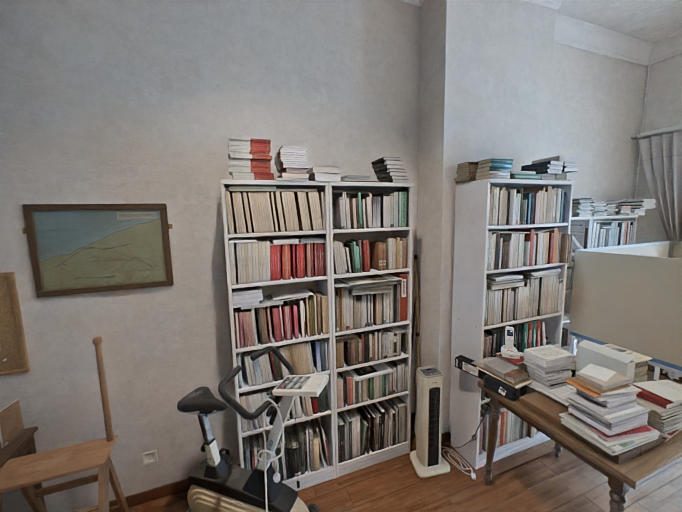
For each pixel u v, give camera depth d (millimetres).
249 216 1697
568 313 3054
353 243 1943
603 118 3080
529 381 1766
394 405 2250
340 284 1946
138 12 1646
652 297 2035
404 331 2154
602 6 2502
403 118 2283
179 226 1835
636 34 2915
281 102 1961
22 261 1593
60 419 1733
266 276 1767
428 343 2394
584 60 2889
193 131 1803
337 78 2072
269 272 1771
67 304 1683
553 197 2100
